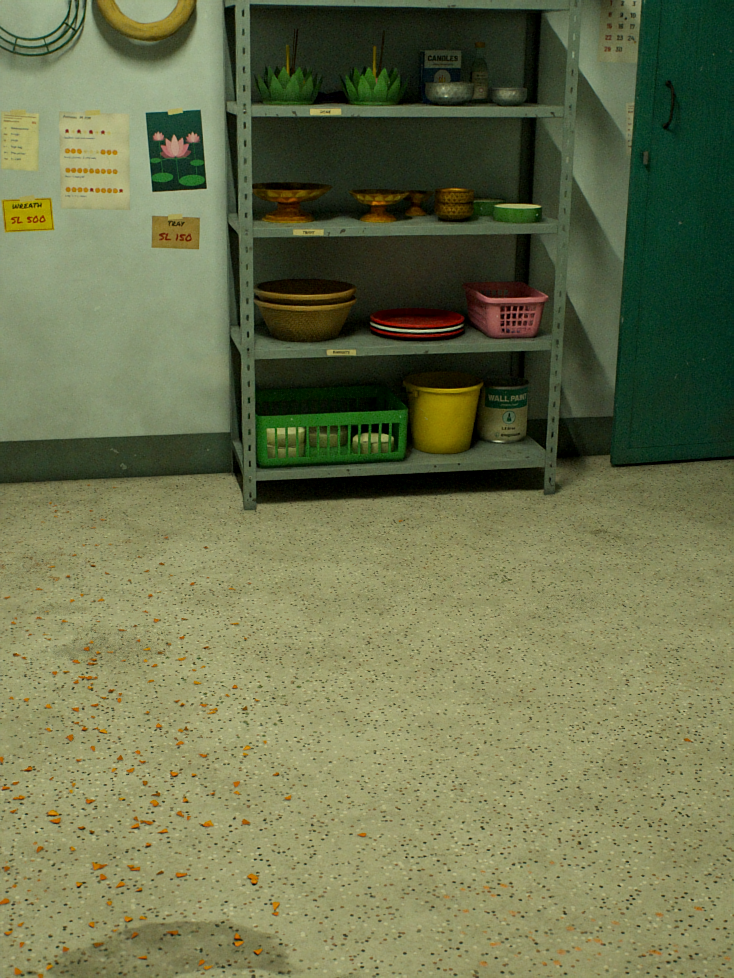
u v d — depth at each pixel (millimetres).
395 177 4404
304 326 4154
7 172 4167
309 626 3374
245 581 3654
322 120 4305
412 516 4180
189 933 2198
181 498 4322
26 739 2808
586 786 2653
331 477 4552
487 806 2579
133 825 2497
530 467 4365
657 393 4652
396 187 4415
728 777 2692
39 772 2681
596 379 4752
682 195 4460
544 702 2994
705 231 4520
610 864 2399
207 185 4296
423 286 4531
